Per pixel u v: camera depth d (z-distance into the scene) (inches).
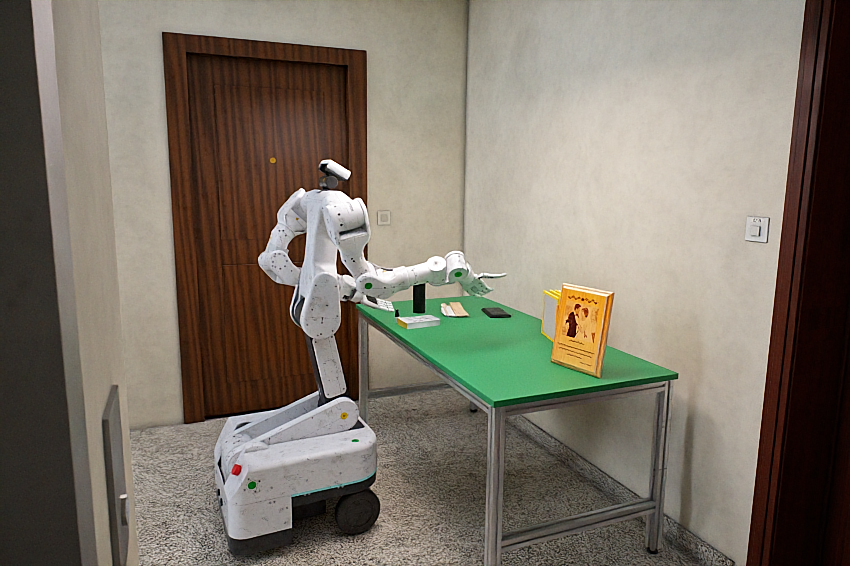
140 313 127.07
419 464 115.50
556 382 79.75
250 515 83.87
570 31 108.55
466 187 150.63
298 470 86.07
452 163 149.34
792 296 71.43
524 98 123.81
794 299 71.22
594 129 103.78
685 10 84.28
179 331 129.95
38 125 12.91
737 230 78.30
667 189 89.08
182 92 123.11
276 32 128.95
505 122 131.37
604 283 103.45
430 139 146.15
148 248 125.75
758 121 74.68
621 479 101.99
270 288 138.22
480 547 89.65
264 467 83.93
